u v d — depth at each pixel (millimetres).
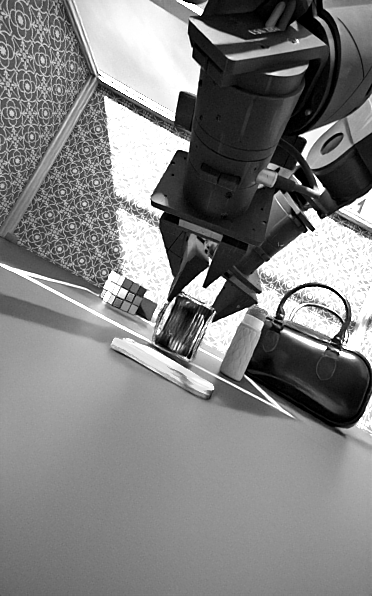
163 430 129
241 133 145
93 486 75
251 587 71
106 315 399
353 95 170
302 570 87
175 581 62
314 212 1074
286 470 161
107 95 1056
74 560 55
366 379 480
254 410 281
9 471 67
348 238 1074
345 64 150
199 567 68
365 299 1052
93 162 1026
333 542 113
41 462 74
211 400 231
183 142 1061
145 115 1060
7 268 352
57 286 431
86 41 920
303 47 131
